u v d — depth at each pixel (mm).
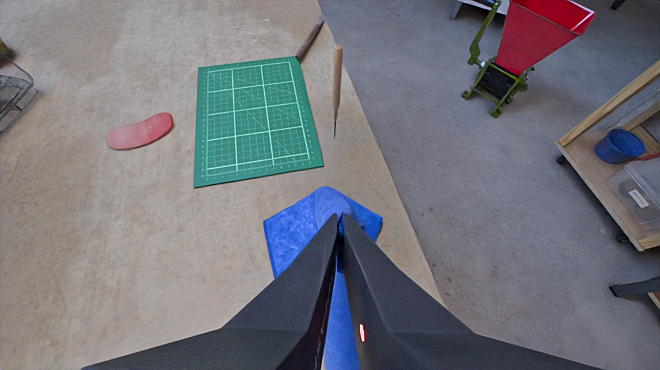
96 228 322
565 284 1049
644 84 896
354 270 77
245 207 339
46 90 430
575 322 984
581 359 928
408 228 331
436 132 1405
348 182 360
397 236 325
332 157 379
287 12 548
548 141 1393
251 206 340
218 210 337
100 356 260
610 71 1676
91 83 440
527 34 1120
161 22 524
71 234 318
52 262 302
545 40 1086
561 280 1056
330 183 359
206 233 322
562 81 1619
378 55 1695
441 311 54
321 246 78
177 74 453
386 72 1619
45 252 307
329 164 373
